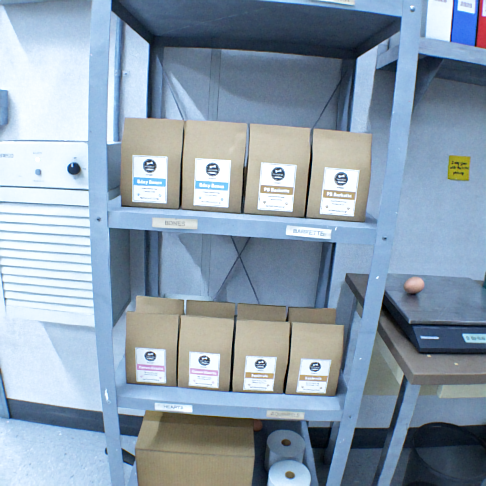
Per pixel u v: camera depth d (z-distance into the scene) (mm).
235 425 1067
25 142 963
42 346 1352
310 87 1108
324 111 1126
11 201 1006
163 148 750
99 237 739
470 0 788
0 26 1053
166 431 1022
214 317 875
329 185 758
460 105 1112
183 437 1006
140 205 773
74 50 1079
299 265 1257
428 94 1106
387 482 851
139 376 879
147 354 863
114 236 1078
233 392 892
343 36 920
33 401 1424
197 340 866
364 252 1243
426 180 1177
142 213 729
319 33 916
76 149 967
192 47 1049
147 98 1069
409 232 1224
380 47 1066
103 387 834
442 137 1140
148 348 864
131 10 801
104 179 708
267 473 1148
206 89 1112
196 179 757
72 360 1366
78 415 1432
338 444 872
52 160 975
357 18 761
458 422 1436
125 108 1128
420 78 977
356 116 1128
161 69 1075
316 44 1035
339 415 852
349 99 1094
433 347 767
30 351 1360
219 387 887
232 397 874
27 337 1344
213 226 735
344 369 1253
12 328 1335
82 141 1059
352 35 901
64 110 1128
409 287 932
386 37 789
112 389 834
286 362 870
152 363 870
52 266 1060
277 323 871
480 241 1229
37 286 1081
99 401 1414
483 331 806
